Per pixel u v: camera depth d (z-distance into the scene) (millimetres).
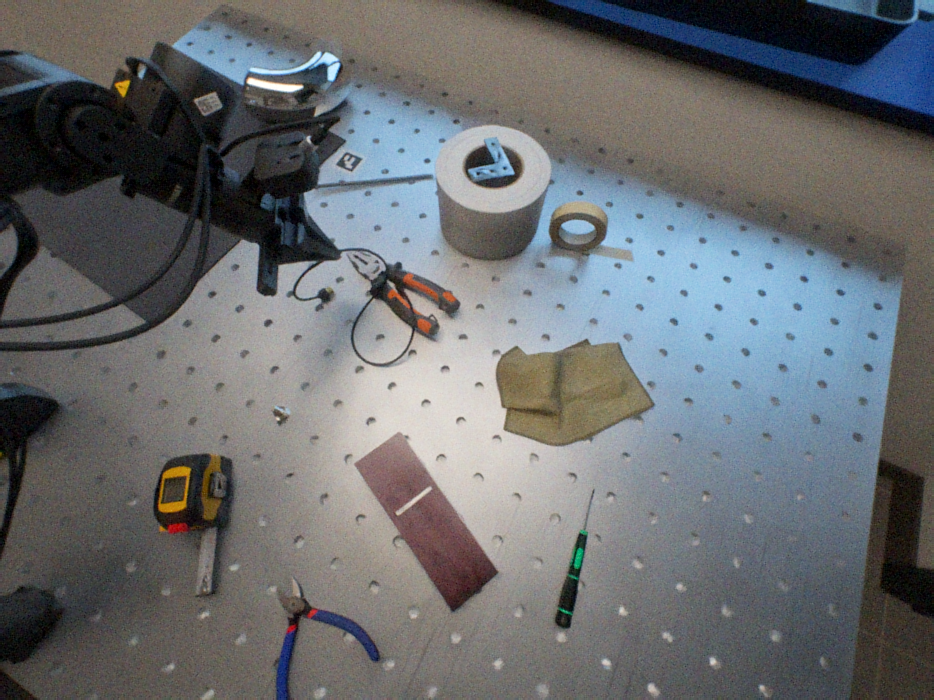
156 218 624
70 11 1211
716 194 661
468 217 524
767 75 543
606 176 663
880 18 486
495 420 513
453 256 604
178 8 985
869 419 515
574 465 493
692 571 450
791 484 485
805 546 460
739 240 617
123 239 609
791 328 562
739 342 554
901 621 1108
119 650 422
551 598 440
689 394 526
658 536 464
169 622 431
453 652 422
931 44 555
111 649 423
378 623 431
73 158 264
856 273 595
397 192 649
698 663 419
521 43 672
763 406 521
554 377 493
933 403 917
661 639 427
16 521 468
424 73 809
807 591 444
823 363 543
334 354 545
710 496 481
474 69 751
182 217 625
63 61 1501
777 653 423
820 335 558
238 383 530
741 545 460
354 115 713
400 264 577
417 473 445
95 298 576
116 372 535
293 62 775
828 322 566
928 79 529
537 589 444
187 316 566
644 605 438
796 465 493
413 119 710
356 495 479
